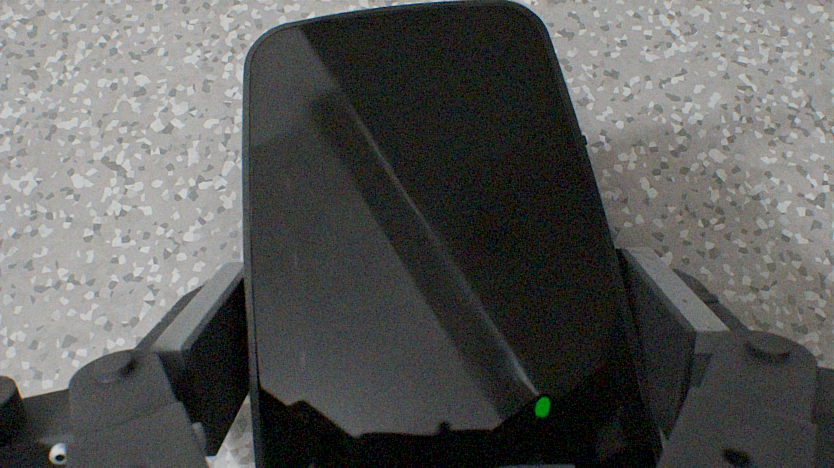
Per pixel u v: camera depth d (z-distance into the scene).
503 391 0.099
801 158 0.155
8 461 0.072
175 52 0.162
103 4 0.167
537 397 0.098
